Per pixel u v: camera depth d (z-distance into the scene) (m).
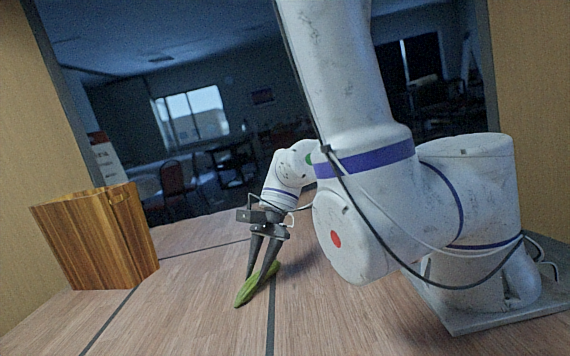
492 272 0.466
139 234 1.018
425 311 0.583
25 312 1.168
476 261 0.526
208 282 0.896
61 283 1.322
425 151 0.544
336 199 0.439
